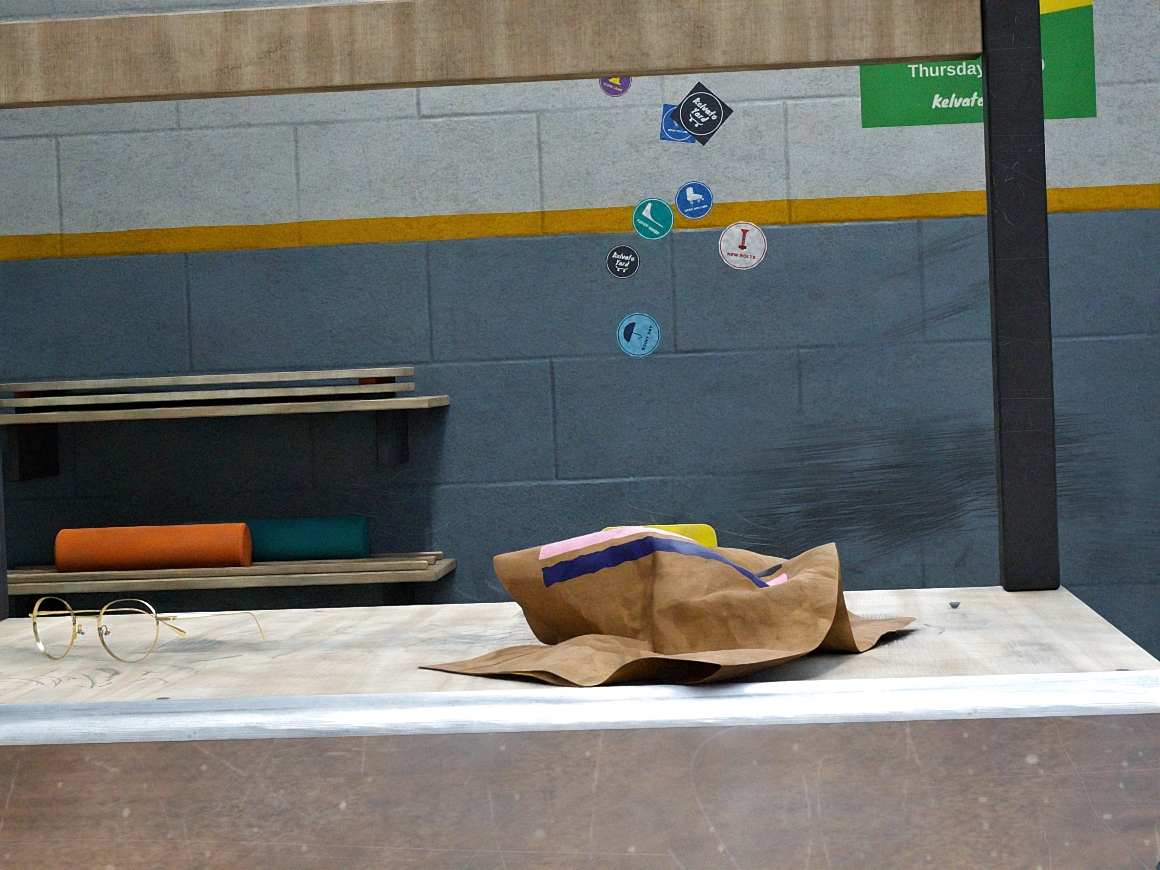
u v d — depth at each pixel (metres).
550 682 1.460
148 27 1.955
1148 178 4.296
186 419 4.453
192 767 1.384
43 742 1.402
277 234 4.428
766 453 4.367
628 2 1.923
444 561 4.350
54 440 4.450
